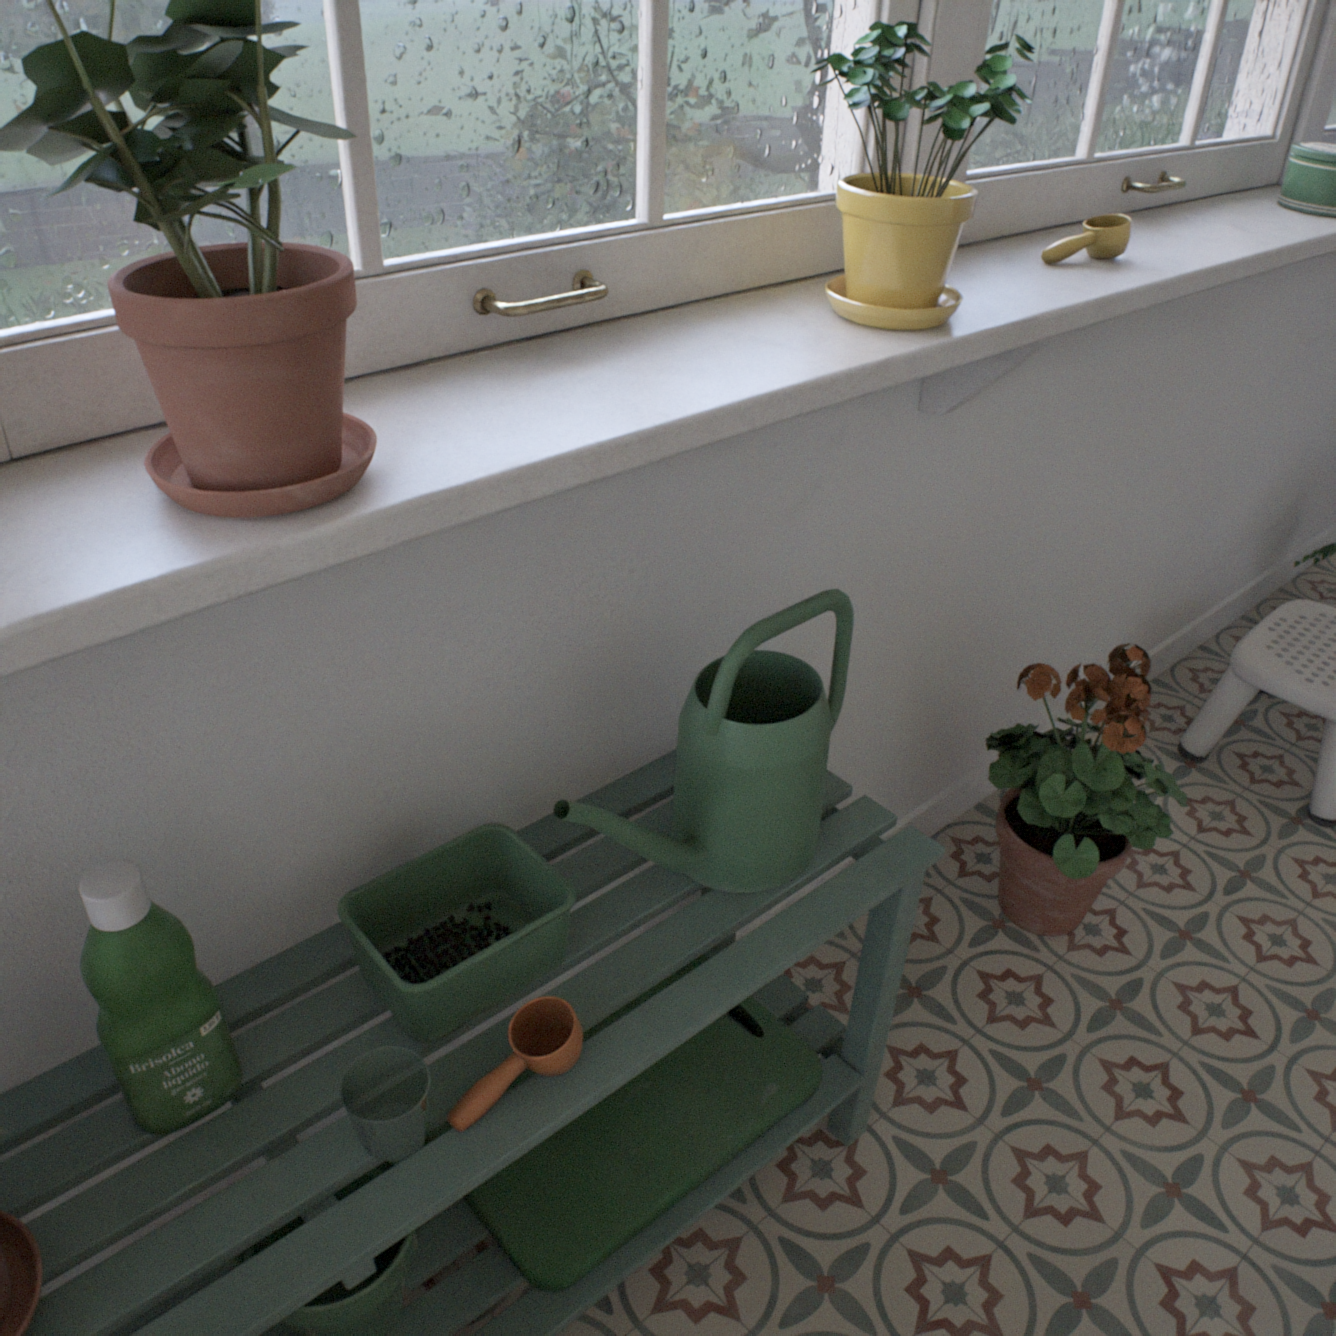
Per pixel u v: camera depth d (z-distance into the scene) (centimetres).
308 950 96.9
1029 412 144.3
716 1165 113.2
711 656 122.0
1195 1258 122.2
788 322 99.9
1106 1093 140.6
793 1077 121.4
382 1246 75.7
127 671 77.4
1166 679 221.1
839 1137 134.0
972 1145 134.2
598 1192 109.5
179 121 62.9
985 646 166.0
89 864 82.1
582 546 101.7
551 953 93.8
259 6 57.9
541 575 99.9
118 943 71.4
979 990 154.5
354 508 66.3
